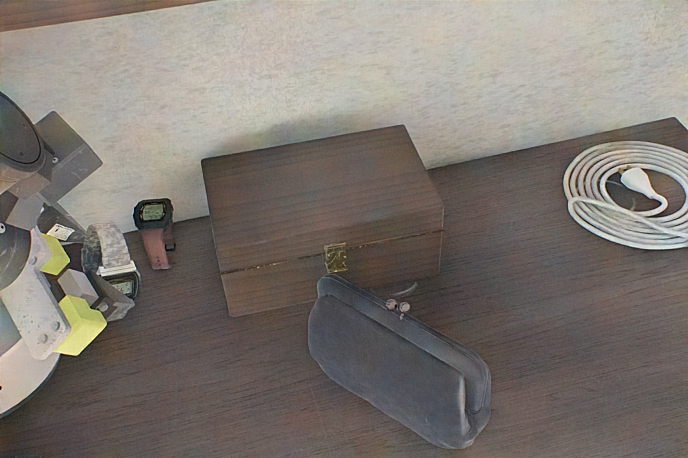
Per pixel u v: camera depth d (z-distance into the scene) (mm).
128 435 763
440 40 922
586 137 1062
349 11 864
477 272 897
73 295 507
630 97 1068
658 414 762
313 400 783
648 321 840
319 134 966
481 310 857
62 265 510
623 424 755
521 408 770
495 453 737
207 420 772
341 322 736
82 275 522
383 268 865
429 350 688
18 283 499
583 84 1029
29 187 438
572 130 1080
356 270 856
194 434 761
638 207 963
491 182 1005
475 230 945
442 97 979
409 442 747
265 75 889
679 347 816
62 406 790
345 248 820
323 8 853
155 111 883
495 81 985
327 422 765
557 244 924
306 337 839
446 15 902
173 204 978
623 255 908
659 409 765
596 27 972
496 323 844
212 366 817
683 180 986
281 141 958
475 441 746
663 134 1060
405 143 899
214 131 922
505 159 1036
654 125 1075
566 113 1055
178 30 826
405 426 759
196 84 874
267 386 797
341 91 932
